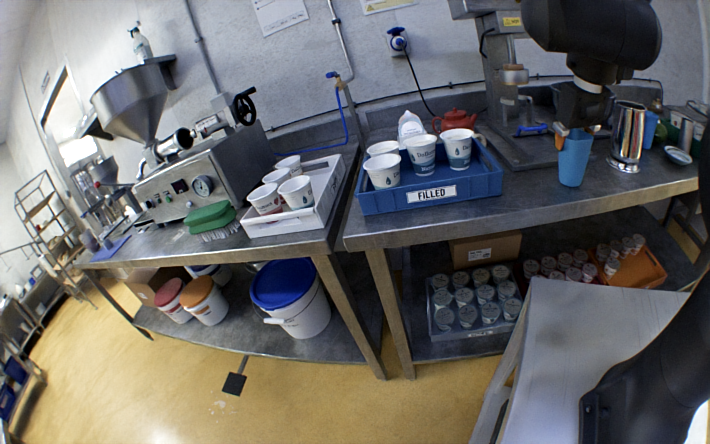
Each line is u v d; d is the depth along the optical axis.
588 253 0.770
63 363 1.295
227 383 0.929
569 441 0.151
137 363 1.270
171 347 1.364
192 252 0.580
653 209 0.885
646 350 0.121
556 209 0.349
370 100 0.966
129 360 1.300
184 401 1.002
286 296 0.854
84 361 1.316
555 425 0.179
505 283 0.805
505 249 0.935
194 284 1.174
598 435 0.127
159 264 0.645
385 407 0.843
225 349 1.018
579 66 0.223
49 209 2.155
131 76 0.566
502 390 0.636
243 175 0.721
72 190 1.735
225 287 1.391
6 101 1.010
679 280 0.434
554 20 0.147
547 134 0.530
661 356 0.088
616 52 0.128
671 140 0.328
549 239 0.970
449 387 0.832
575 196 0.342
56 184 1.740
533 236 1.024
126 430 0.803
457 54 0.807
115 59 0.927
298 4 0.773
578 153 0.317
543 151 0.467
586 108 0.257
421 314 0.917
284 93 1.007
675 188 0.242
